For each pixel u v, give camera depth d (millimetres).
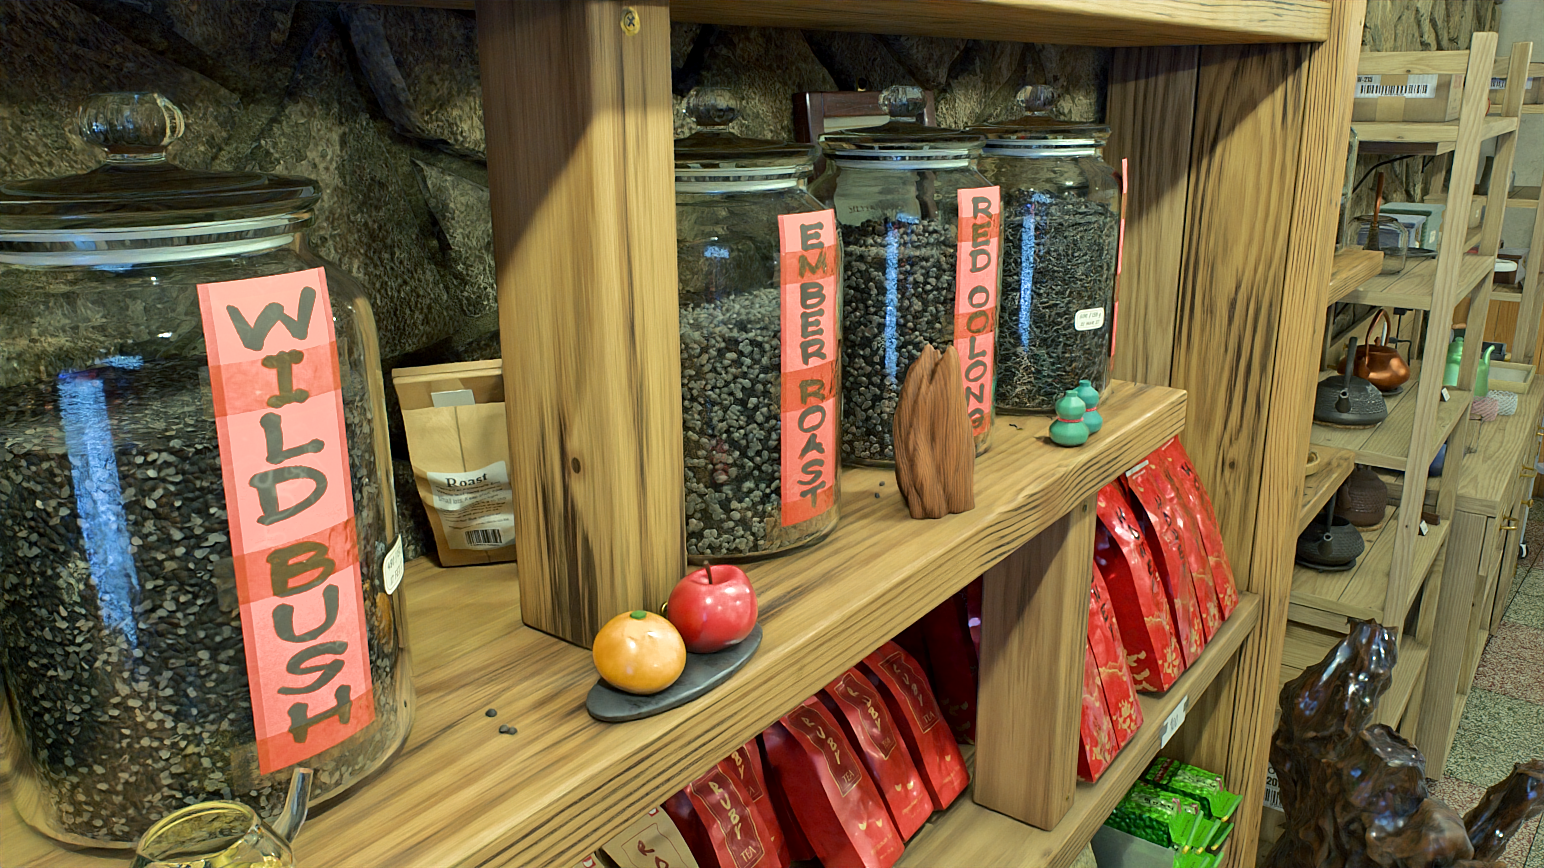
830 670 688
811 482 756
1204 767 1736
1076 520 1021
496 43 572
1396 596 2322
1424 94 2260
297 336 446
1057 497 938
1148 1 921
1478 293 2685
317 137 695
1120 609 1341
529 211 586
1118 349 1669
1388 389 2678
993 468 943
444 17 732
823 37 1089
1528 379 3782
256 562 448
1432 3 3663
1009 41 1379
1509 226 5127
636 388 595
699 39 958
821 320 734
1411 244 2888
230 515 438
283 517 453
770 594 712
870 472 936
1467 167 2081
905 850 1084
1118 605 1342
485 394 644
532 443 627
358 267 719
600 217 558
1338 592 2436
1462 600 2893
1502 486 2889
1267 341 1540
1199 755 1737
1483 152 5122
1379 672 1997
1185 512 1458
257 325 432
